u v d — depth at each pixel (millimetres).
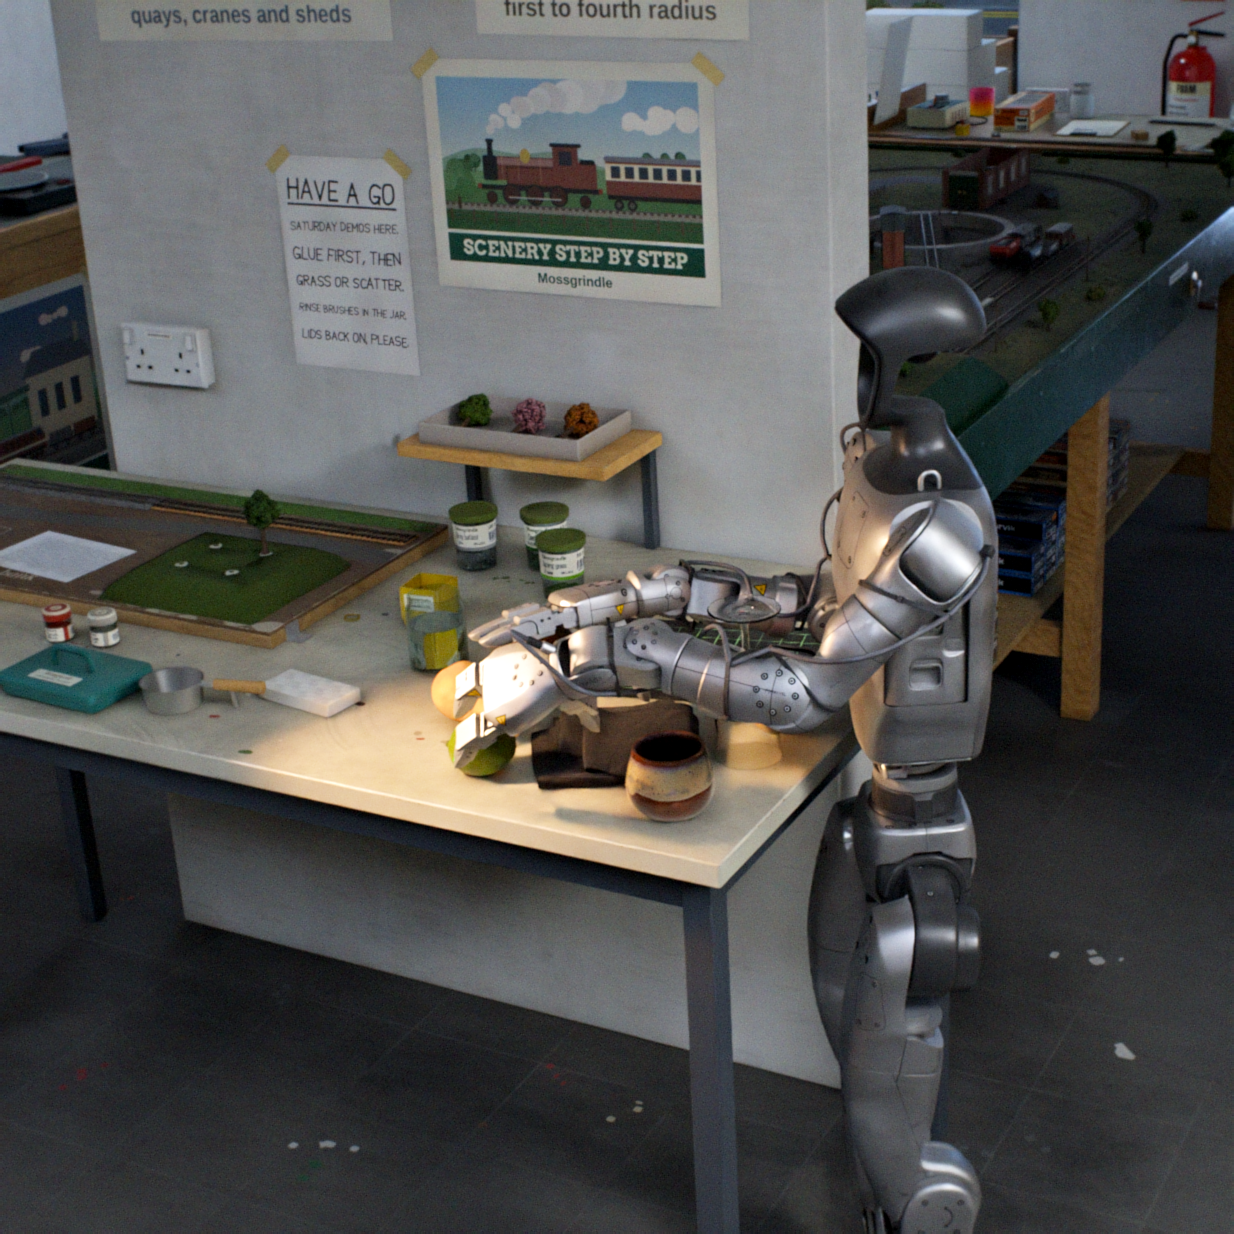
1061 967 3293
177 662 2551
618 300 2732
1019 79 7132
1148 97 6883
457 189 2786
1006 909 3463
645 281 2700
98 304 3166
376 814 2285
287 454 3094
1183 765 3900
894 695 2045
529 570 2771
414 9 2720
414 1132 2990
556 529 2681
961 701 2054
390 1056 3169
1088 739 4021
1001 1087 3012
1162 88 6741
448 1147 2954
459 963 3301
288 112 2873
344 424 3023
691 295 2676
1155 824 3699
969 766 3945
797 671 1951
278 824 3383
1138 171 4767
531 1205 2825
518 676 2044
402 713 2381
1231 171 4549
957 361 3034
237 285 3025
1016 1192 2793
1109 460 4540
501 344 2844
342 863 3345
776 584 2286
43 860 3800
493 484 2934
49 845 3852
